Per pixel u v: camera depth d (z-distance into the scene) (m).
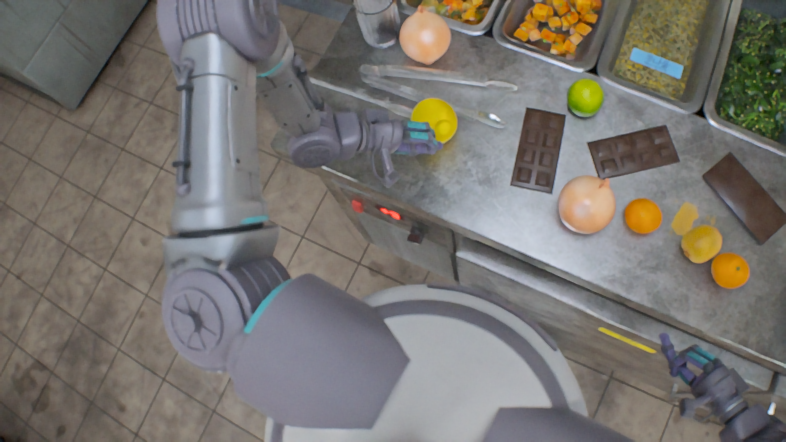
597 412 1.459
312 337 0.369
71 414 1.668
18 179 1.982
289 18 2.004
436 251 1.187
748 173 0.750
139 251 1.807
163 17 0.418
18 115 2.081
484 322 0.388
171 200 1.846
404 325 0.386
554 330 1.208
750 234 0.731
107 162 1.935
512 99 0.846
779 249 0.718
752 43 0.830
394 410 0.348
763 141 0.765
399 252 1.424
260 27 0.431
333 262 1.699
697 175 0.768
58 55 1.808
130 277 1.783
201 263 0.403
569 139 0.813
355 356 0.363
